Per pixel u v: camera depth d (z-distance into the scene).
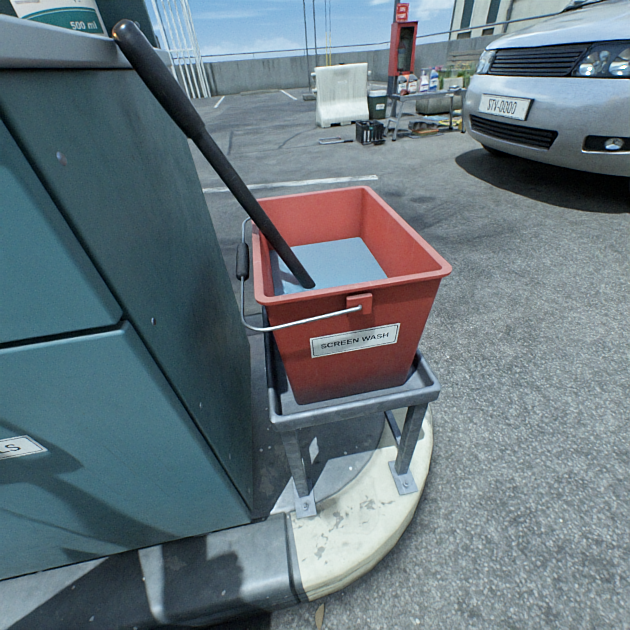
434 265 0.368
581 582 0.648
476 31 12.533
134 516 0.472
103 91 0.279
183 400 0.348
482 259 1.658
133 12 0.454
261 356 1.013
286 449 0.520
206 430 0.403
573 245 1.705
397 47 4.761
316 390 0.467
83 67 0.247
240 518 0.556
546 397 0.990
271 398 0.469
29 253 0.197
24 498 0.382
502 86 2.162
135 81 0.363
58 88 0.214
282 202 0.576
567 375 1.049
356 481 0.696
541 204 2.164
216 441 0.438
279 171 3.300
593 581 0.648
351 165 3.288
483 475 0.823
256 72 13.316
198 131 0.342
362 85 5.109
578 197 2.214
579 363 1.084
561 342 1.165
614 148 1.708
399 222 0.452
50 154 0.194
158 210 0.366
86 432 0.322
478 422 0.940
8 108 0.167
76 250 0.208
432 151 3.512
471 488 0.800
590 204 2.108
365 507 0.654
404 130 4.471
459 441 0.898
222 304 0.642
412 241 0.416
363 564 0.628
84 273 0.214
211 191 2.910
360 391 0.493
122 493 0.419
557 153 1.937
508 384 1.037
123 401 0.302
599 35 1.646
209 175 3.368
